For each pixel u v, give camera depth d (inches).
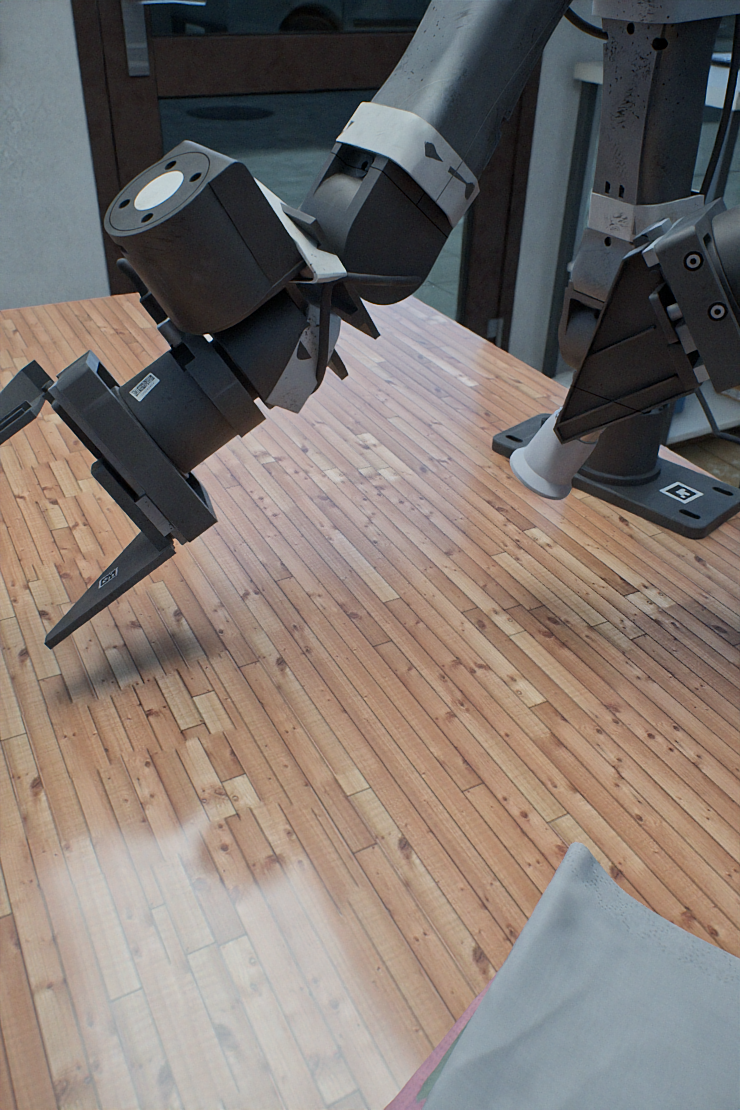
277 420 30.45
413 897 15.43
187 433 18.12
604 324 17.64
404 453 28.74
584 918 14.24
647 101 20.53
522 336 99.72
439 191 18.11
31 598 22.02
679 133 21.06
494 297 95.28
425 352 35.82
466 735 18.61
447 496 26.59
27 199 69.12
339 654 20.60
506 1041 12.52
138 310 38.90
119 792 17.14
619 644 21.16
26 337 36.01
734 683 20.15
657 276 16.74
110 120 69.01
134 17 66.35
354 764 17.88
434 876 15.79
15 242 70.23
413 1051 13.29
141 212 16.09
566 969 13.50
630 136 21.27
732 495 26.39
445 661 20.50
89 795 17.06
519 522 25.50
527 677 20.13
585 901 14.45
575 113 88.69
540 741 18.53
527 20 17.47
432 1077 12.34
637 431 25.73
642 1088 12.30
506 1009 12.78
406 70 18.07
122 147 70.58
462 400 32.17
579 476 26.95
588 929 14.16
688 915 15.28
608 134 21.79
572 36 84.36
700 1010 13.44
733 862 16.20
